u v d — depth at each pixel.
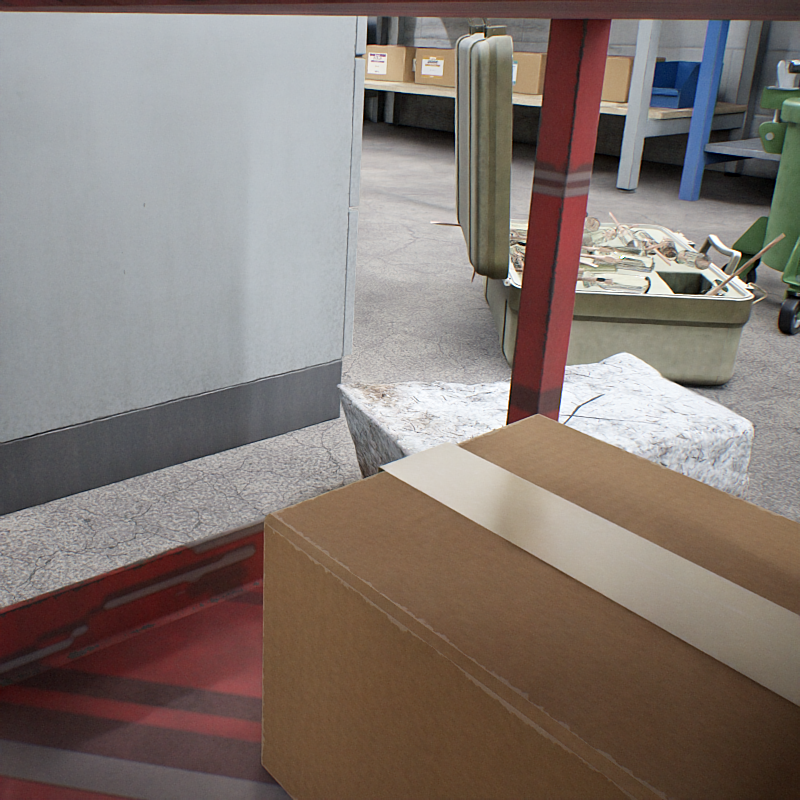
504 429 0.472
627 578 0.346
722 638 0.313
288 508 0.394
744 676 0.296
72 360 0.910
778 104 1.560
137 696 0.481
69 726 0.460
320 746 0.386
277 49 0.941
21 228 0.840
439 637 0.313
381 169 3.049
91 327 0.911
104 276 0.903
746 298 1.197
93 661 0.506
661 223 2.277
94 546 0.865
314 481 0.991
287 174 0.994
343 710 0.366
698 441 0.832
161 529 0.895
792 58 2.823
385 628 0.333
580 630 0.317
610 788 0.259
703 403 0.896
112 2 0.119
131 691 0.484
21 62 0.797
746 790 0.252
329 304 1.084
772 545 0.370
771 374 1.306
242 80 0.928
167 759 0.440
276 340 1.053
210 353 1.005
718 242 1.411
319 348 1.095
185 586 0.544
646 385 0.935
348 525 0.381
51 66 0.813
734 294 1.230
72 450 0.940
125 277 0.917
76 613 0.504
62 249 0.869
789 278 1.479
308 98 0.981
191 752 0.445
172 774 0.432
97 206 0.877
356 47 1.002
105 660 0.507
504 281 1.257
